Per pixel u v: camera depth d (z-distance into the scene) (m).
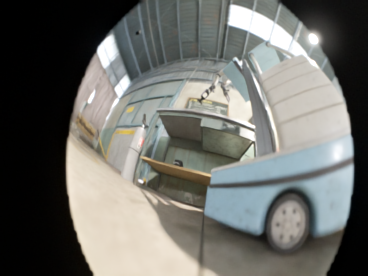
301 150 0.113
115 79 1.304
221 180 0.324
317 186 0.064
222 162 1.441
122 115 1.622
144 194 0.521
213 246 0.184
